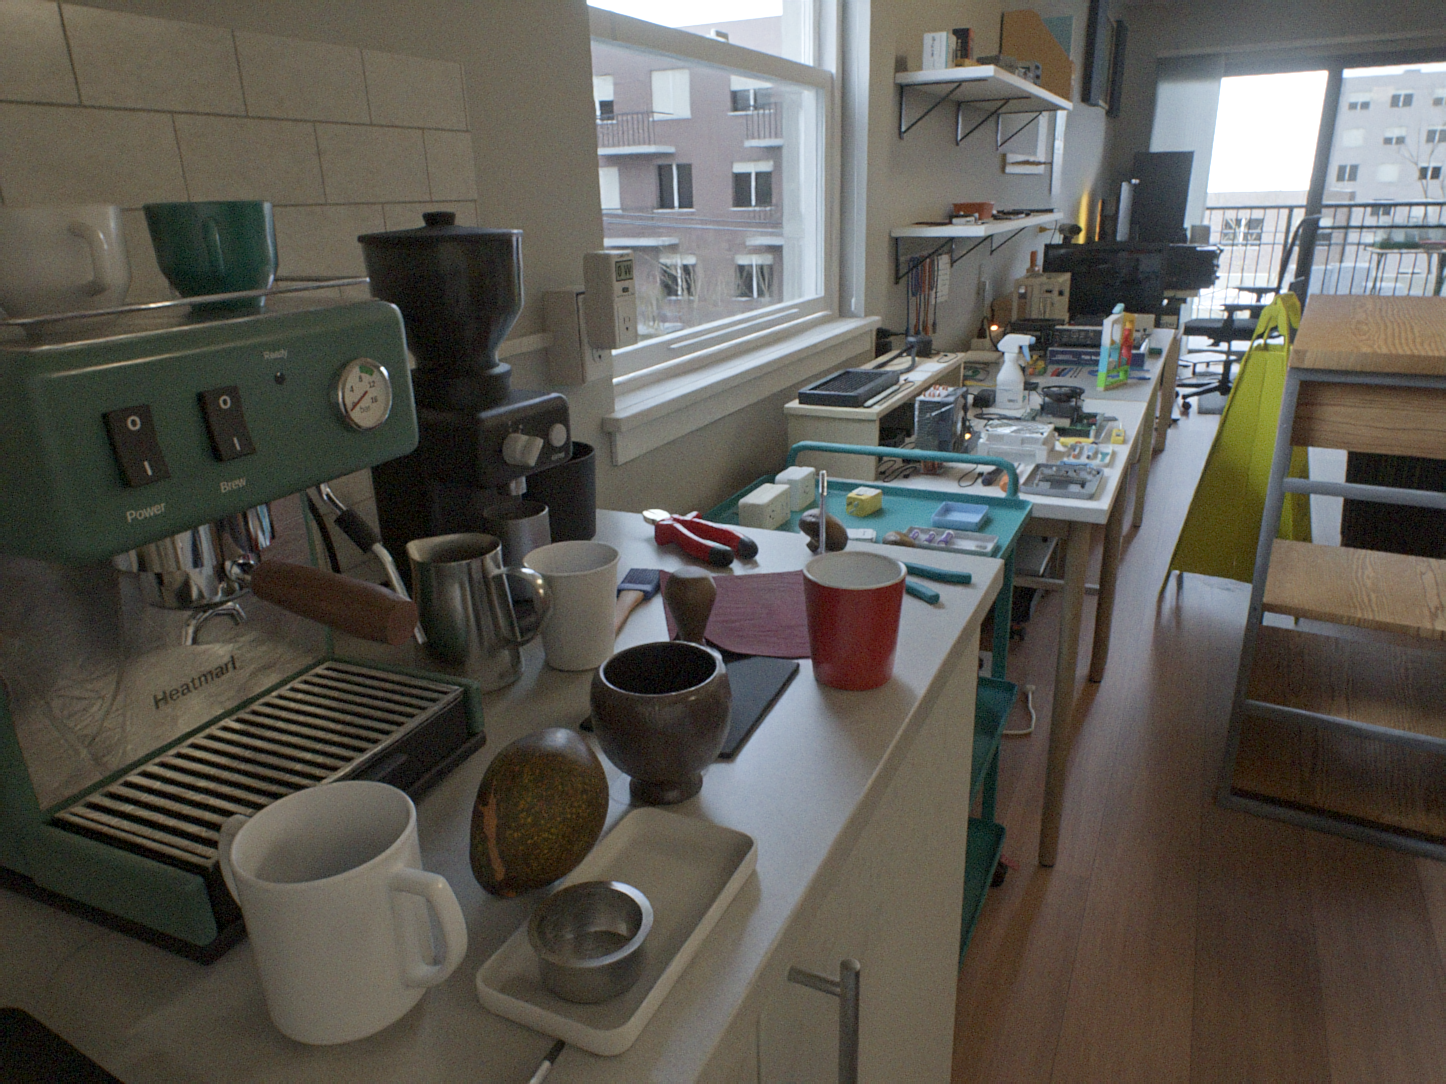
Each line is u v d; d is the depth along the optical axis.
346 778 0.565
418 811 0.626
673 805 0.625
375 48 0.998
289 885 0.412
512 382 1.262
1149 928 1.788
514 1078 0.433
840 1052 0.597
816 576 0.784
